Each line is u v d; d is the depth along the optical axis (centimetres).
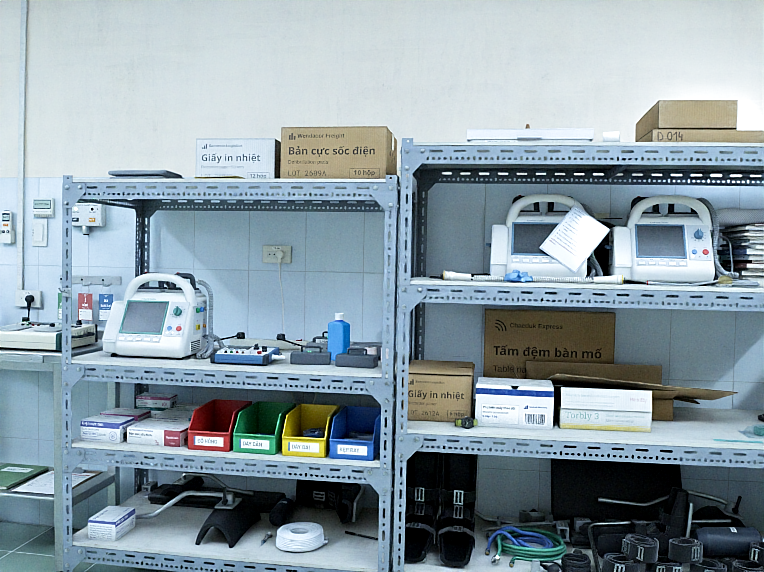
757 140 230.0
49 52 325.7
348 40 305.8
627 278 249.1
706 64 285.5
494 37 297.1
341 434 264.4
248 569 249.9
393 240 239.0
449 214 301.8
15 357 269.4
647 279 246.0
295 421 266.7
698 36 285.6
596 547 259.4
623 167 254.2
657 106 237.0
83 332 293.4
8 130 329.7
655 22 287.8
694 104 233.7
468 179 300.3
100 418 266.2
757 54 282.6
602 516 278.9
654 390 251.9
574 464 288.7
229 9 312.9
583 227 250.7
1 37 328.9
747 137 230.4
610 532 258.5
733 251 258.0
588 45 291.9
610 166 277.0
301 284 311.7
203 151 267.9
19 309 331.3
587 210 263.0
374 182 239.9
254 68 312.1
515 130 243.4
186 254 318.8
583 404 243.5
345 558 251.9
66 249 255.9
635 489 281.7
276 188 267.0
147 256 315.9
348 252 308.4
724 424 254.8
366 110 305.6
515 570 244.2
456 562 244.4
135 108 320.4
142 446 257.0
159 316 266.5
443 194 301.9
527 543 268.2
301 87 309.3
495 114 298.0
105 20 321.3
